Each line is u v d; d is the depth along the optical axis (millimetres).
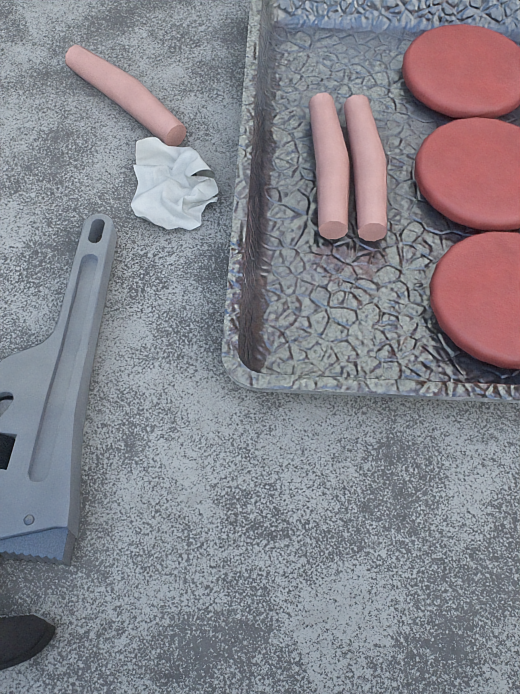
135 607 329
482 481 361
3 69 506
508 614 330
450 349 396
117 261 425
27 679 313
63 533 326
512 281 397
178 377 388
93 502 353
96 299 390
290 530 347
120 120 483
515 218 423
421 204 447
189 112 488
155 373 389
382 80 503
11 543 324
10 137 474
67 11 539
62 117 484
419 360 392
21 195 449
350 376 386
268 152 464
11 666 310
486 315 387
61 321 382
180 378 387
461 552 343
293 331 400
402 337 399
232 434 372
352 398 383
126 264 424
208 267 424
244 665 317
